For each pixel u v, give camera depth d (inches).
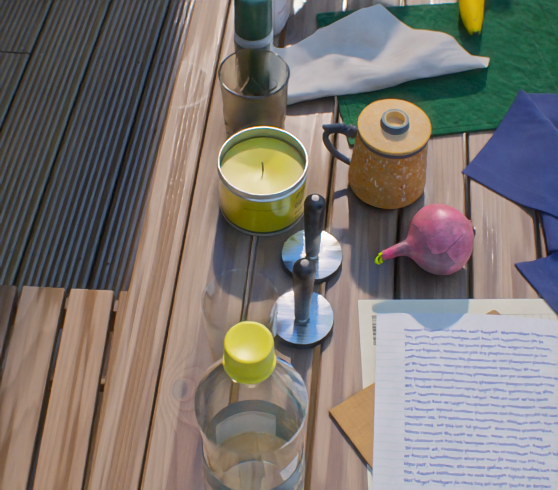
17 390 49.86
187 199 42.87
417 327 38.88
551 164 43.44
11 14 93.42
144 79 87.94
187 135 45.09
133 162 82.02
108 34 91.50
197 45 48.69
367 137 39.93
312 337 38.33
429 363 37.75
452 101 46.25
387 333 38.79
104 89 87.14
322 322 38.73
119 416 36.68
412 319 39.14
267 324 39.13
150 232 41.80
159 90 87.04
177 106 46.18
